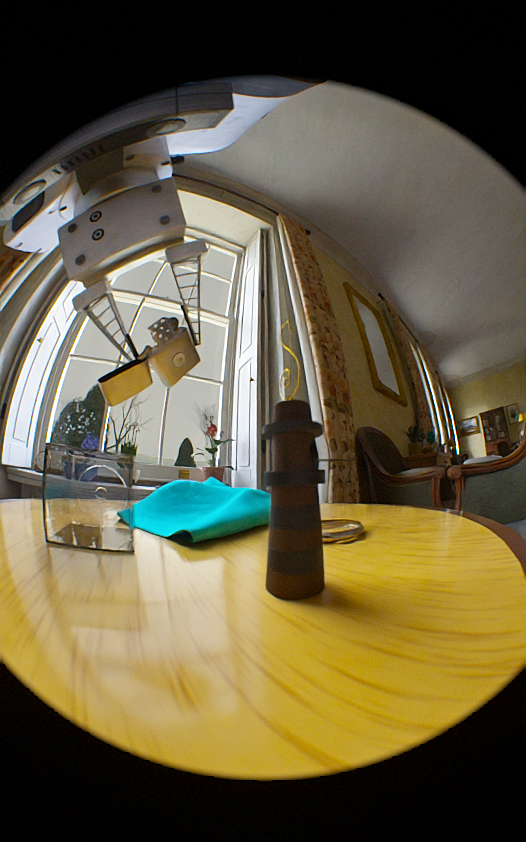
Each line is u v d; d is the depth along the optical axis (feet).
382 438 4.380
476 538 0.257
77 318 2.552
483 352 11.219
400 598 0.184
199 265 0.356
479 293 6.020
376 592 0.221
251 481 3.030
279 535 0.286
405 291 8.317
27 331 1.318
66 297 1.832
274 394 3.374
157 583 0.260
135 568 0.296
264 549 0.508
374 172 2.448
